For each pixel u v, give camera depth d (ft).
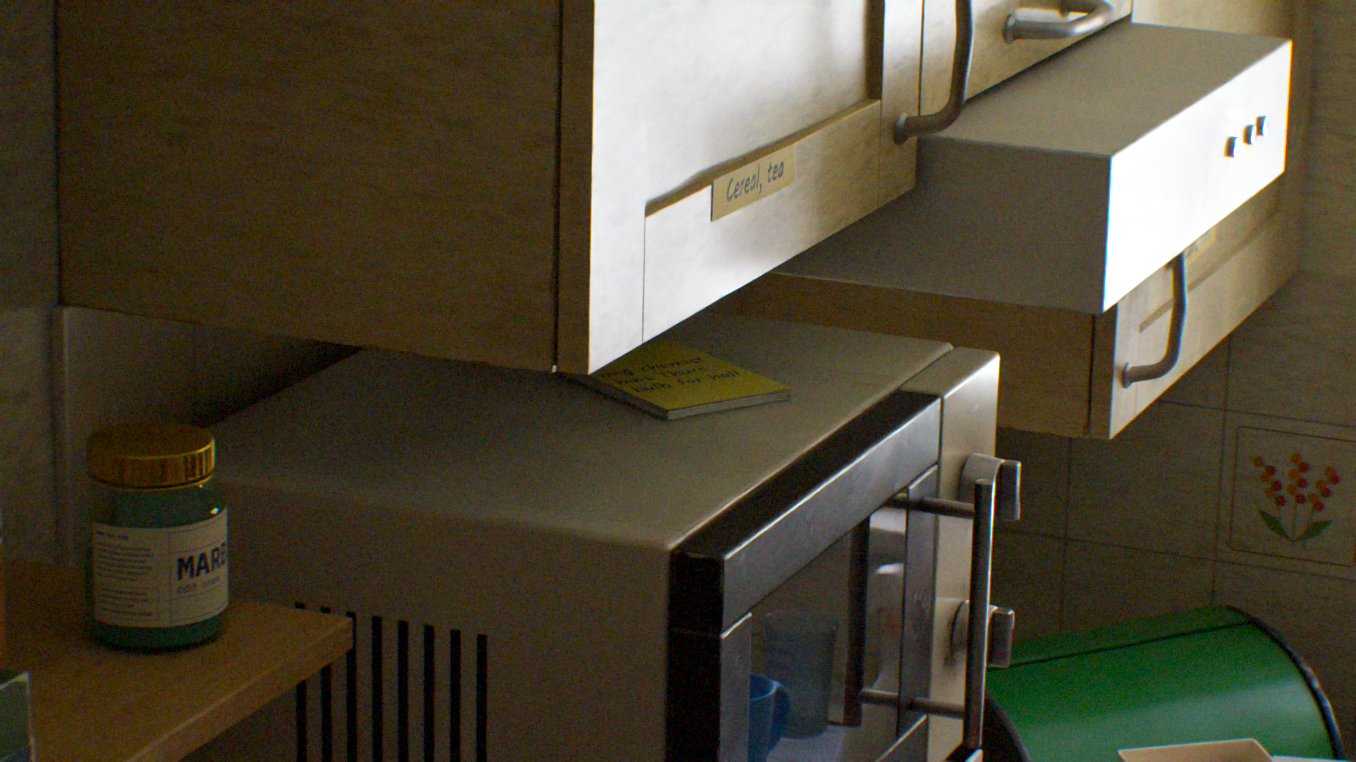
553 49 6.011
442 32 6.085
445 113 6.120
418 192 6.177
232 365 7.105
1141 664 10.734
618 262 6.196
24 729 5.313
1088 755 10.395
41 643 6.047
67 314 6.512
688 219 6.465
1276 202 10.825
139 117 6.362
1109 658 10.751
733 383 7.126
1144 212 7.732
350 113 6.192
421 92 6.128
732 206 6.647
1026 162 7.509
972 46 7.353
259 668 5.963
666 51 6.340
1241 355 11.257
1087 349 9.252
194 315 6.416
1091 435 9.309
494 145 6.097
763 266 6.839
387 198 6.203
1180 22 9.533
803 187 6.984
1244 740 10.351
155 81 6.331
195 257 6.386
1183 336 9.869
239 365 7.132
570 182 6.063
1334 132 10.993
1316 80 10.975
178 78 6.311
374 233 6.230
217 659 5.998
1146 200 7.735
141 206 6.405
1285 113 8.853
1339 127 10.982
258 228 6.320
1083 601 11.669
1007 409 9.379
